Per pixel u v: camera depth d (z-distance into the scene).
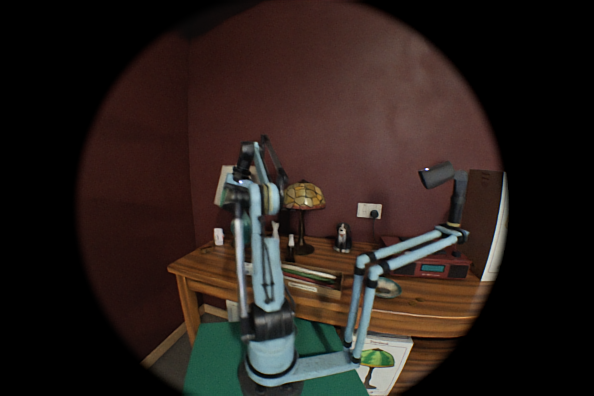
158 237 1.025
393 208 0.934
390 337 0.629
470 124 0.756
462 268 0.598
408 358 0.861
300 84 0.936
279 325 0.345
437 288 0.583
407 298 0.545
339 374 0.440
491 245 0.564
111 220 0.763
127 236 0.844
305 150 0.997
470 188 0.750
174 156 1.089
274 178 1.074
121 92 0.720
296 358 0.394
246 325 0.313
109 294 0.742
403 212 0.924
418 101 0.807
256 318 0.340
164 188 1.043
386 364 0.637
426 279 0.640
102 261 0.720
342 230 0.825
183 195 1.189
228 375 0.429
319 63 0.890
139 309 0.902
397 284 0.581
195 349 0.495
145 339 0.919
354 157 0.938
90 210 0.664
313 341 0.548
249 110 1.035
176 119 1.068
